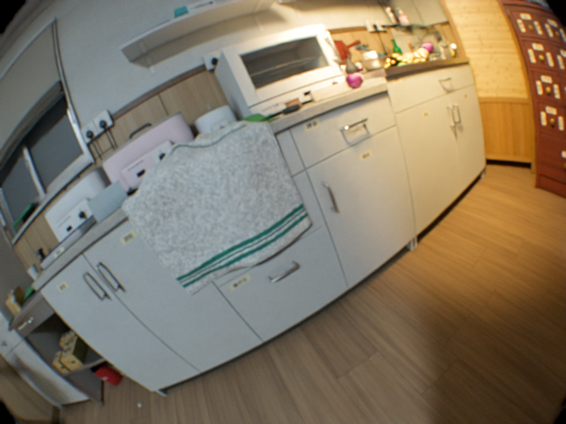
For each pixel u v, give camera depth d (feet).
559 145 1.827
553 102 1.542
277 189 2.165
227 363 2.957
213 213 2.007
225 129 2.342
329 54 2.606
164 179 1.779
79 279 1.702
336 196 2.529
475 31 2.470
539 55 1.242
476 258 2.681
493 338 1.643
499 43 2.199
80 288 1.725
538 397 0.574
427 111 2.702
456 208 3.766
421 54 2.372
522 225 2.521
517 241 2.390
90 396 2.287
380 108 2.403
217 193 1.936
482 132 3.515
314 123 2.179
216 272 2.223
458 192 3.570
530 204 2.684
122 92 2.697
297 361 2.687
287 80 2.550
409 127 2.651
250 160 1.973
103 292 1.850
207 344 2.513
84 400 2.474
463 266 2.716
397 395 1.773
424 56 2.356
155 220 1.839
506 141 3.448
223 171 1.907
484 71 2.957
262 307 2.624
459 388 1.447
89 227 1.888
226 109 2.775
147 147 2.373
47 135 2.417
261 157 2.019
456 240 3.172
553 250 1.755
